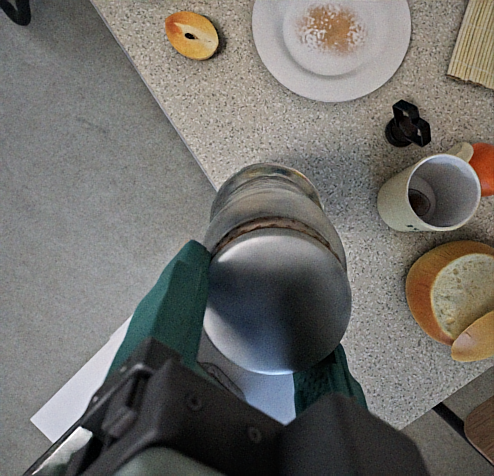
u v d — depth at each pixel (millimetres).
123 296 1215
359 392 166
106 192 1221
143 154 1227
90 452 101
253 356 166
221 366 628
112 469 80
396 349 489
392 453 84
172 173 1227
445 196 464
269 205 191
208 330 164
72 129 1223
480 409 604
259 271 158
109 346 625
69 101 1225
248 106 492
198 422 83
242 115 492
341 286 159
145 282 1217
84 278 1213
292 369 167
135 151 1226
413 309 458
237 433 88
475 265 440
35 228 1213
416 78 498
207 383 93
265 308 162
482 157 435
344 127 494
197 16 467
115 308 1213
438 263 439
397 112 470
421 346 490
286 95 494
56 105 1224
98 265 1215
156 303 126
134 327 131
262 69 494
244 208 195
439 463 1226
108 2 491
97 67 1229
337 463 74
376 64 480
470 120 499
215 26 493
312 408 89
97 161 1223
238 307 162
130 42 490
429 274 439
